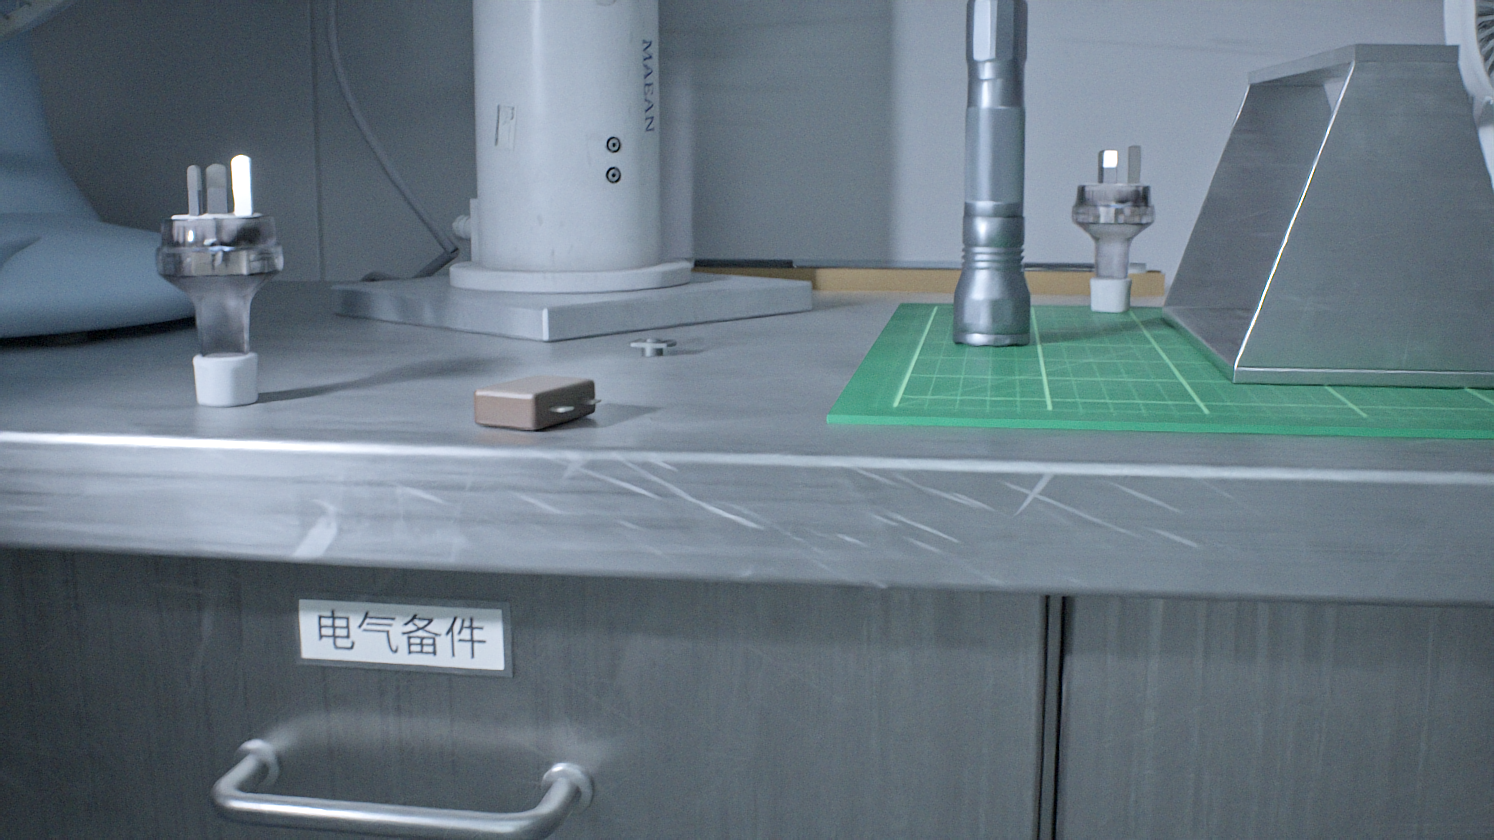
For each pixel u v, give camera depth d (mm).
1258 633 459
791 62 1009
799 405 524
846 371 603
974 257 651
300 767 518
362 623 503
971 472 434
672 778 497
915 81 999
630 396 544
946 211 1010
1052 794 494
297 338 715
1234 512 425
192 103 1079
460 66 1044
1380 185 529
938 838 486
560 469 454
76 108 1094
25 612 526
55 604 523
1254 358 545
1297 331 541
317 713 514
